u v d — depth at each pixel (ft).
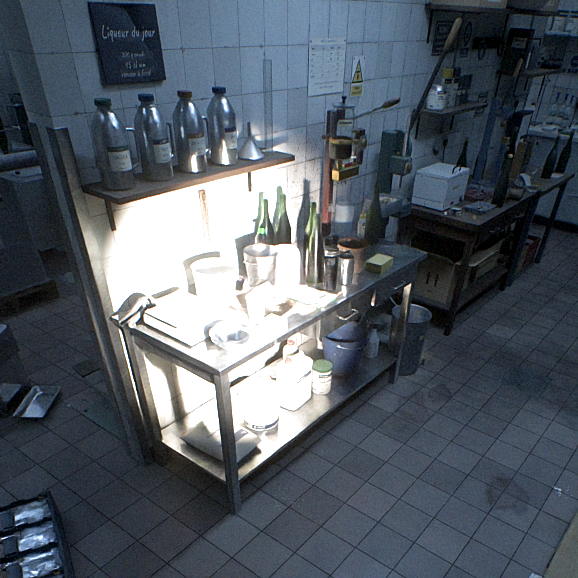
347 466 9.040
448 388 11.018
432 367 11.614
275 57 7.106
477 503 8.532
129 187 5.715
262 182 7.969
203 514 8.054
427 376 11.326
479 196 12.279
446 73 10.122
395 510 8.322
